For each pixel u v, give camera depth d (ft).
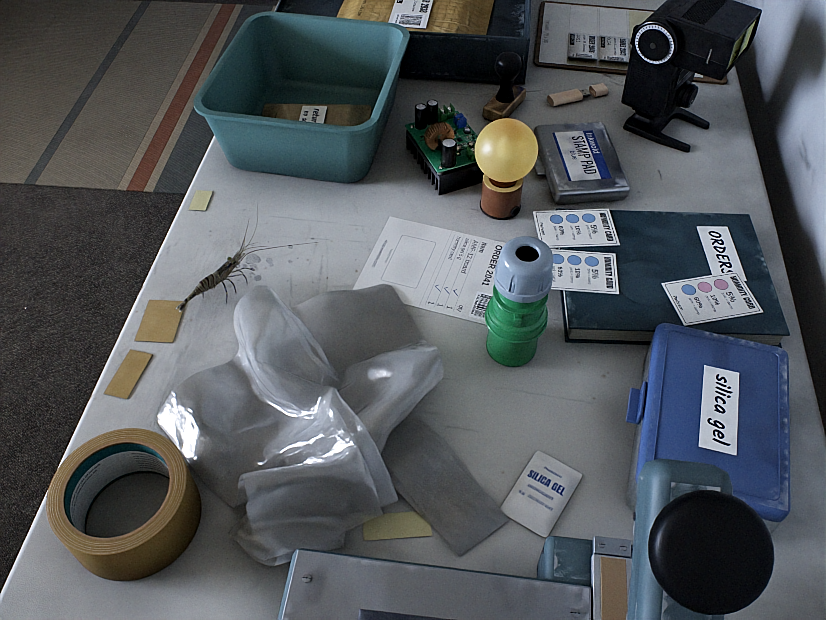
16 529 4.409
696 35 2.420
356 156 2.519
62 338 5.307
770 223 2.512
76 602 1.740
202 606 1.734
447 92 2.991
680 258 2.319
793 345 2.191
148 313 2.285
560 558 1.615
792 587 1.746
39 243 5.905
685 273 2.280
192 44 7.670
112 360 2.179
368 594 1.550
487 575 1.573
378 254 2.433
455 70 2.986
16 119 6.911
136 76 7.321
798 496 1.891
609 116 2.886
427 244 2.459
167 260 2.428
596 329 2.152
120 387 2.116
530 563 1.792
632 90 2.699
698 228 2.399
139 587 1.762
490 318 2.048
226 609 1.729
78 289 5.597
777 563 1.783
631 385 2.109
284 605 1.545
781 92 2.849
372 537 1.834
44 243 5.905
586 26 3.275
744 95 3.286
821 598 1.728
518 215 2.544
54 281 5.650
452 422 2.039
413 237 2.480
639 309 2.192
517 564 1.791
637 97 2.705
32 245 5.892
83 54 7.585
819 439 1.993
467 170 2.573
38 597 1.747
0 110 7.004
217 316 2.279
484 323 2.251
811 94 2.566
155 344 2.214
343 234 2.494
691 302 2.204
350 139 2.444
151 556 1.722
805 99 2.614
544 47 3.170
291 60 2.953
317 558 1.599
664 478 1.088
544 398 2.085
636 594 1.099
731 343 1.992
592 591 1.555
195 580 1.772
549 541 1.643
